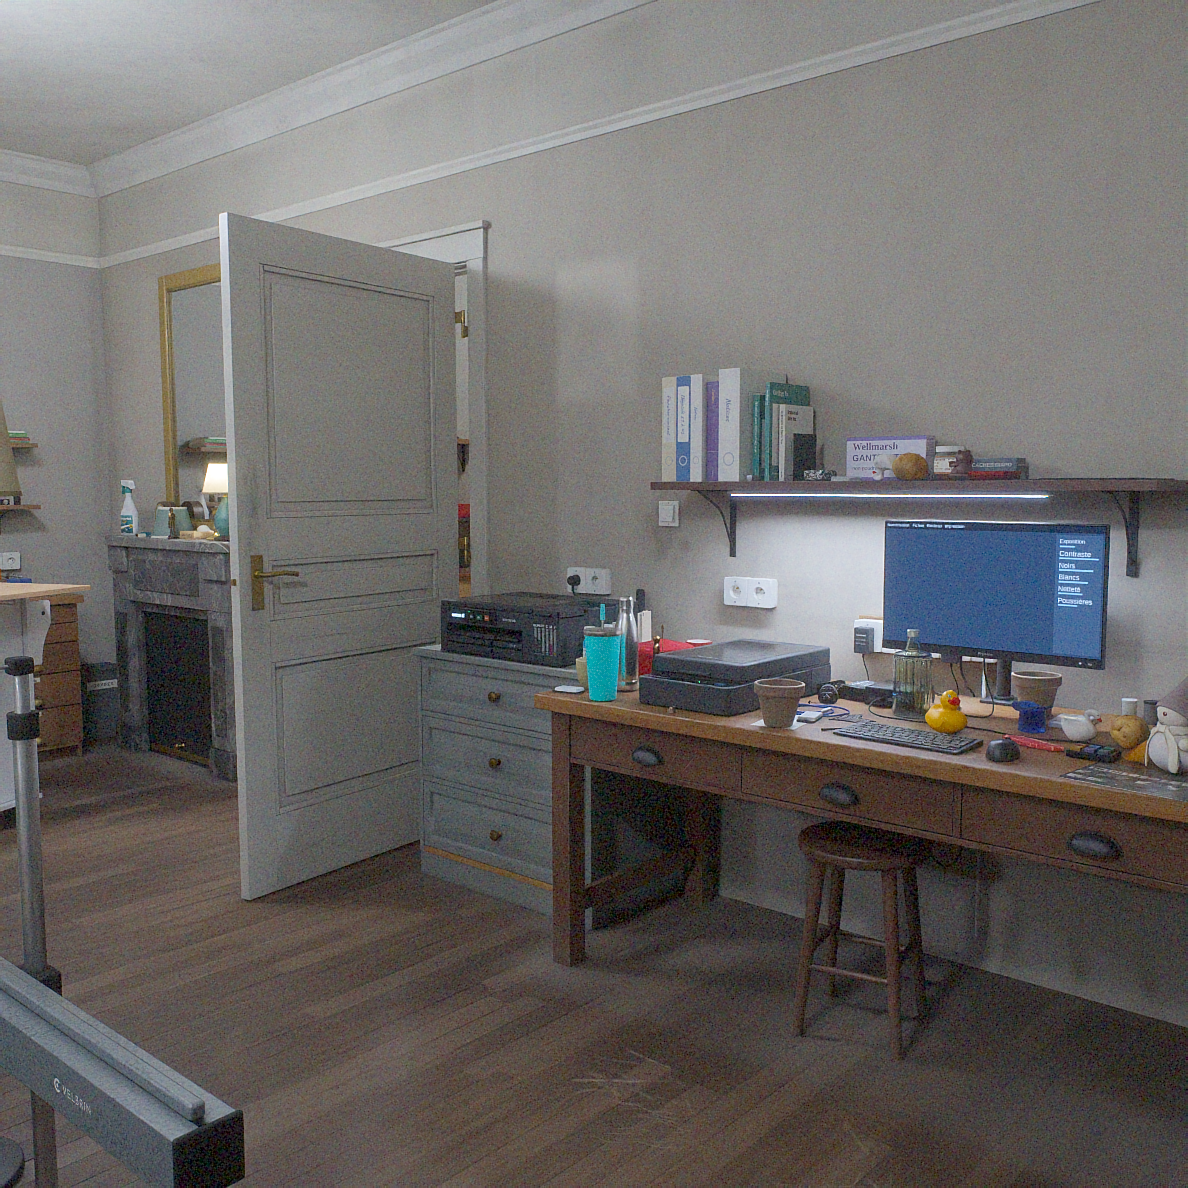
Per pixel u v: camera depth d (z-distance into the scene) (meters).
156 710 5.553
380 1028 2.744
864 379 3.171
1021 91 2.834
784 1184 2.129
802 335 3.289
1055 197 2.799
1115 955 2.838
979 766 2.253
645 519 3.719
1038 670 2.912
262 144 4.967
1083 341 2.781
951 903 3.115
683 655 2.925
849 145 3.149
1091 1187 2.118
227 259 3.386
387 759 4.032
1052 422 2.844
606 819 3.362
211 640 5.057
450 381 4.183
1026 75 2.823
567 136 3.802
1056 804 2.196
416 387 4.051
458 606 3.627
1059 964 2.932
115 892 3.665
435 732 3.750
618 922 3.405
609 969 3.075
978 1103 2.406
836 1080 2.500
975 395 2.967
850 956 3.156
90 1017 1.226
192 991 2.947
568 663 3.376
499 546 4.177
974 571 2.733
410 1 3.836
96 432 6.036
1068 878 2.900
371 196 4.508
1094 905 2.863
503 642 3.487
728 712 2.736
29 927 1.349
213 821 4.438
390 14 3.942
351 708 3.881
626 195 3.672
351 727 3.886
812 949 2.684
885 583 2.888
